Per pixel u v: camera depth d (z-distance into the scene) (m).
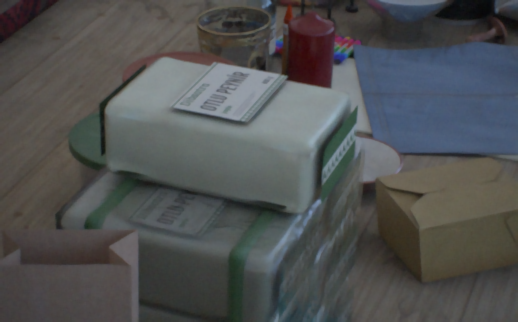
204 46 1.436
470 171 1.224
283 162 0.886
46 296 0.734
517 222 1.179
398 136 1.417
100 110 0.938
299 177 0.887
